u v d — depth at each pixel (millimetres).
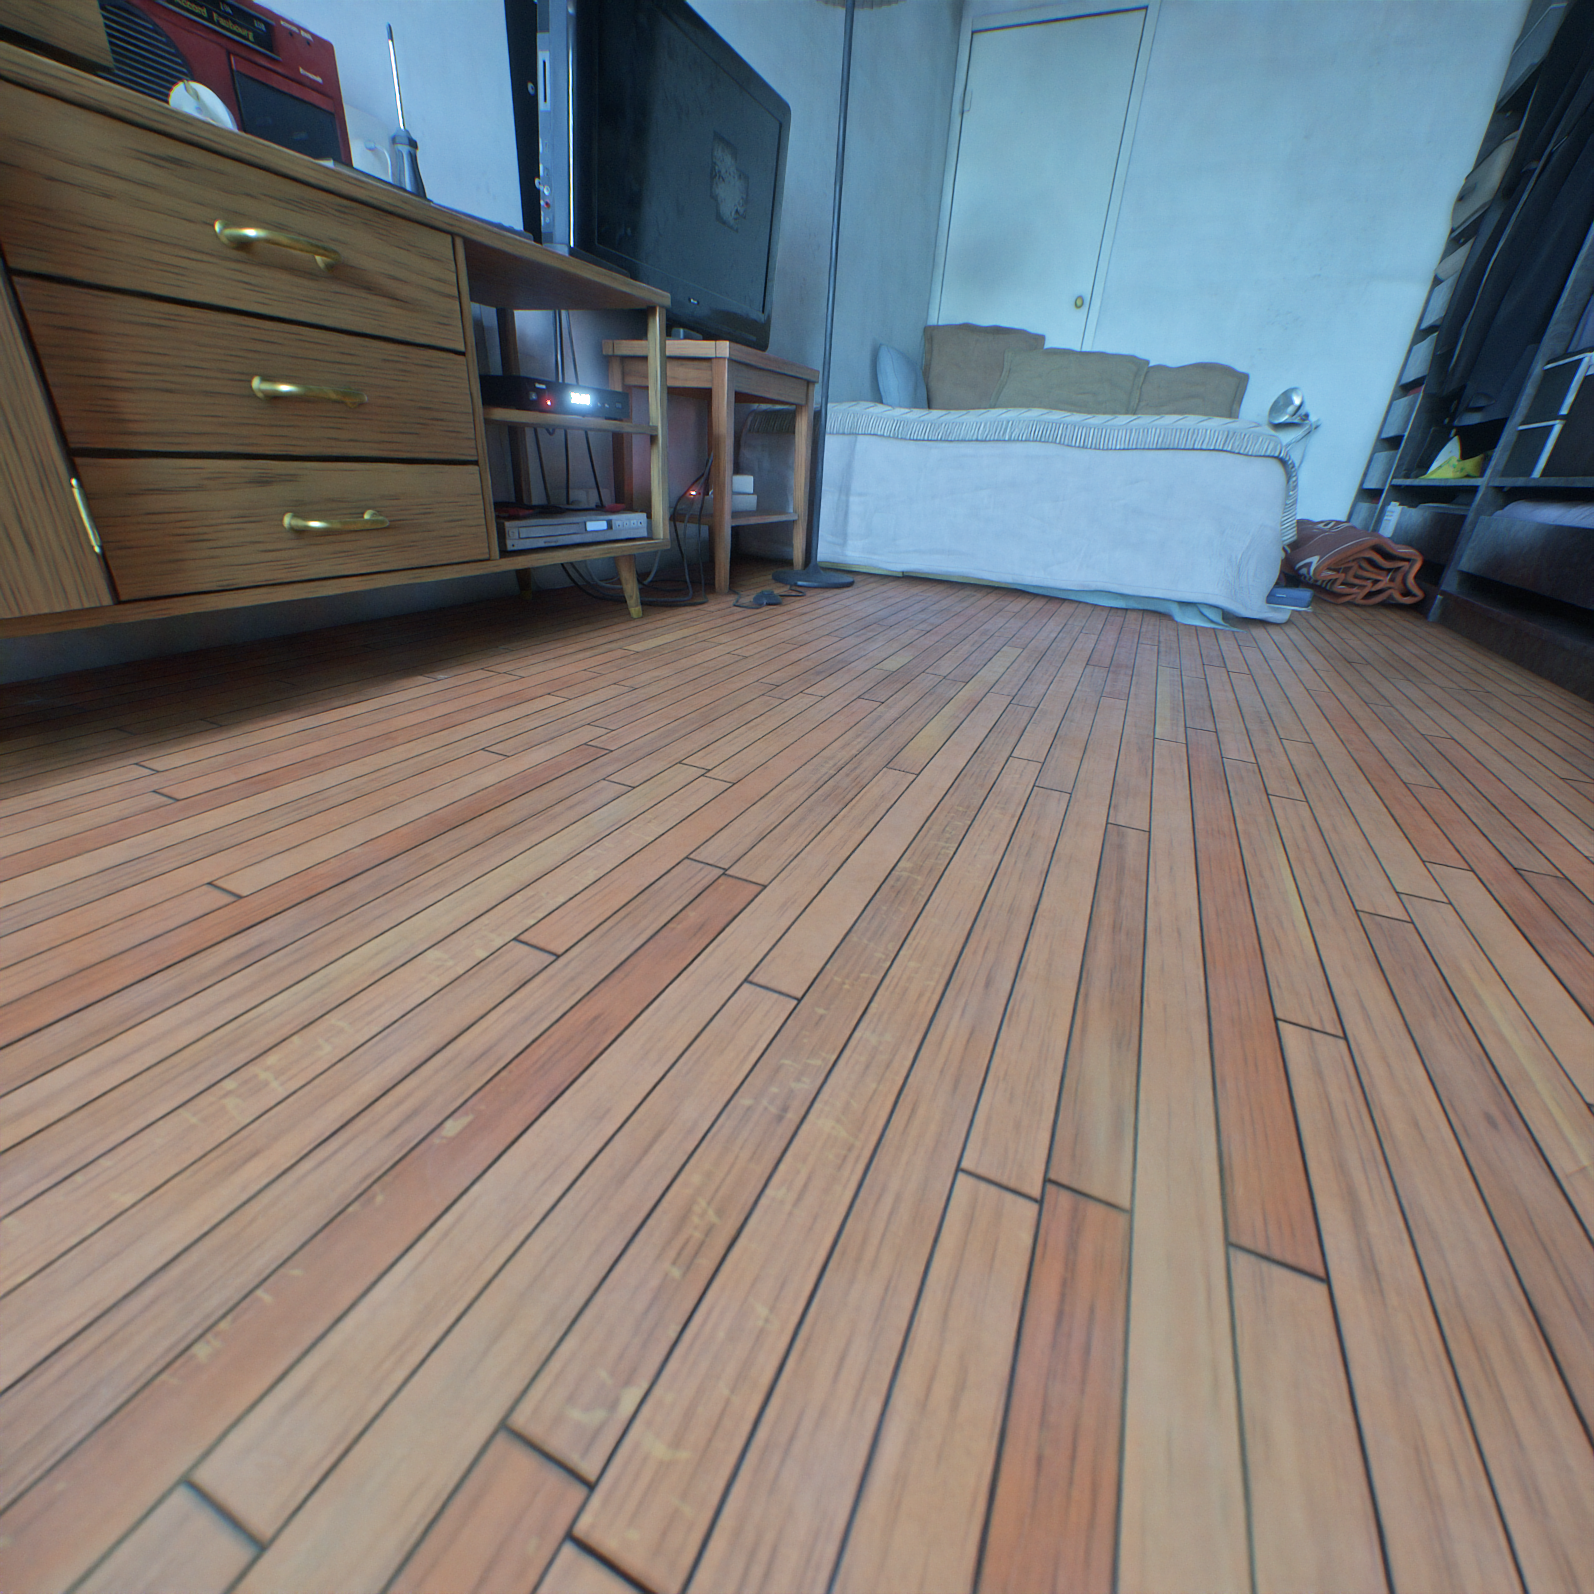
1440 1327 305
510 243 960
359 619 1293
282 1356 269
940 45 3001
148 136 625
